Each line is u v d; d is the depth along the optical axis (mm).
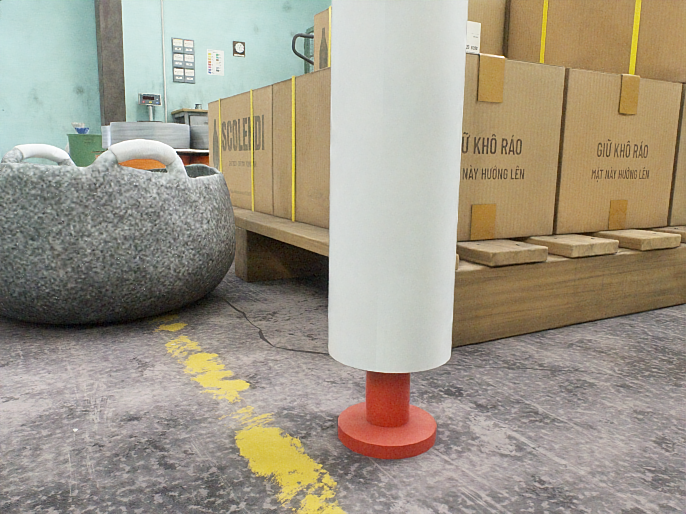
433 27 404
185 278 815
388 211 423
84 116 6222
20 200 714
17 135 5940
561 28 1265
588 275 859
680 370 679
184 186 801
